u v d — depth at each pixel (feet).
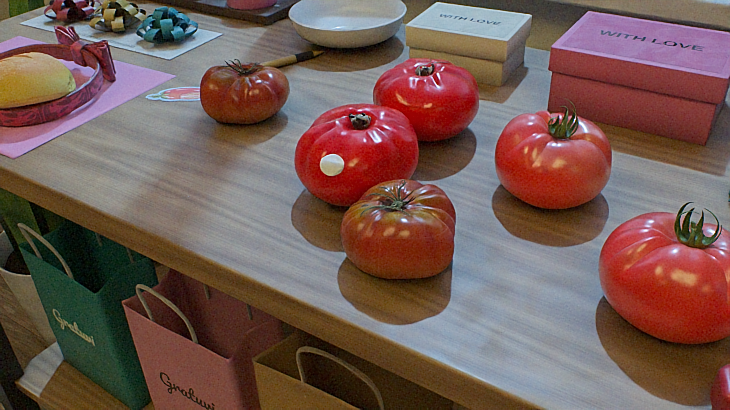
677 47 2.127
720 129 2.155
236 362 2.742
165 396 3.200
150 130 2.268
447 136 2.046
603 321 1.467
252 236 1.760
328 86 2.515
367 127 1.827
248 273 1.637
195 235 1.771
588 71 2.139
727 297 1.289
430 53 2.535
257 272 1.639
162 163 2.085
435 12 2.615
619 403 1.286
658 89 2.049
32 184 2.031
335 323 1.514
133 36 3.008
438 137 2.033
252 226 1.797
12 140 2.237
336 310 1.521
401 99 1.983
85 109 2.416
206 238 1.759
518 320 1.477
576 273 1.600
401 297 1.550
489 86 2.472
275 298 1.599
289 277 1.620
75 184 1.999
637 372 1.347
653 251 1.354
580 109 2.229
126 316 3.024
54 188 1.984
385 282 1.595
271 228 1.787
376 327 1.473
